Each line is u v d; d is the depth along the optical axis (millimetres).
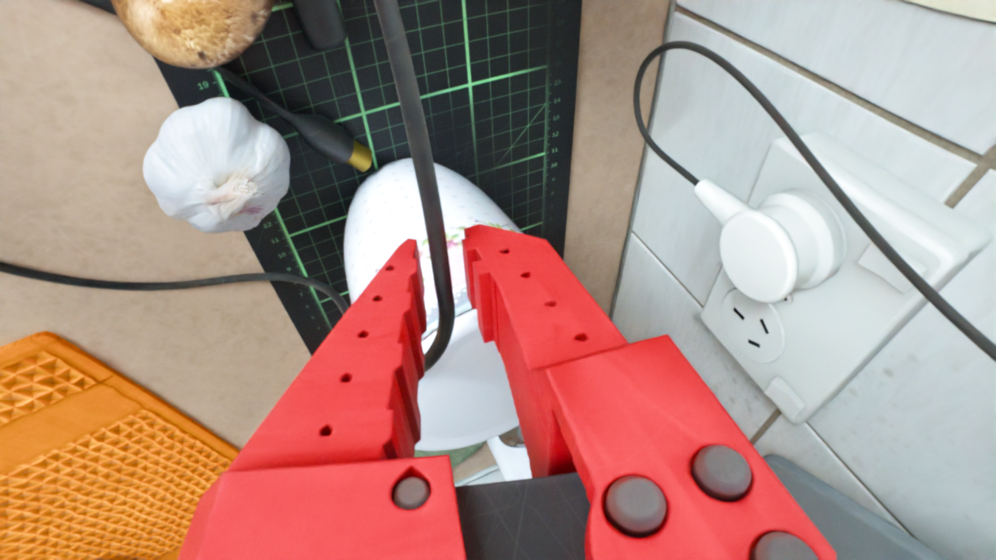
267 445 63
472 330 146
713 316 251
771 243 164
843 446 225
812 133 184
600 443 50
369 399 69
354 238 196
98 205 180
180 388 265
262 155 163
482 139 241
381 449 62
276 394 305
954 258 136
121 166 175
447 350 148
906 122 157
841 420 222
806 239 163
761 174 191
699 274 292
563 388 56
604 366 59
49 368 215
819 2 168
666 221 306
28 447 240
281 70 177
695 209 276
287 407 68
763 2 188
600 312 81
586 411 54
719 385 308
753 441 294
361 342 80
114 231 190
